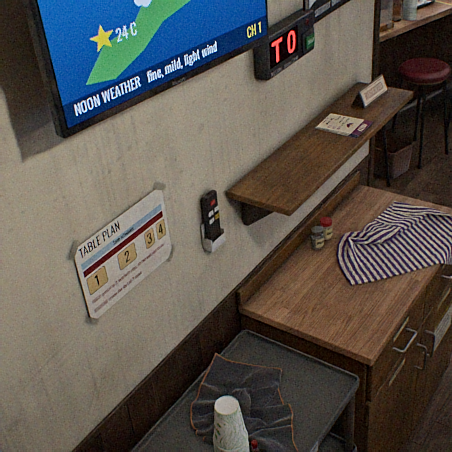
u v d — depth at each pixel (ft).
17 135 4.169
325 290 7.162
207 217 6.032
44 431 5.134
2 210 4.232
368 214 8.232
